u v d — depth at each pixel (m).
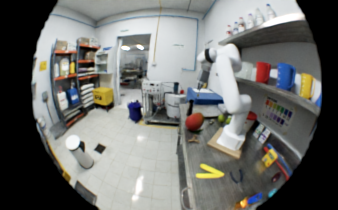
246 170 0.174
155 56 2.009
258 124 0.431
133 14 1.707
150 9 1.709
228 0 0.703
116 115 1.832
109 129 1.292
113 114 1.835
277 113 0.286
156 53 1.995
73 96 1.010
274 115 0.309
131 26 1.794
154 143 1.270
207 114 0.705
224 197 0.084
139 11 1.699
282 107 0.252
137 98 3.158
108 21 1.666
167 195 0.408
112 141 1.041
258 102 0.497
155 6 1.620
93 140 0.853
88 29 1.354
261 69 0.353
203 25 1.870
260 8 0.292
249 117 0.427
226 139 0.354
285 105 0.229
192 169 0.251
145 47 7.293
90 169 0.340
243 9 0.513
